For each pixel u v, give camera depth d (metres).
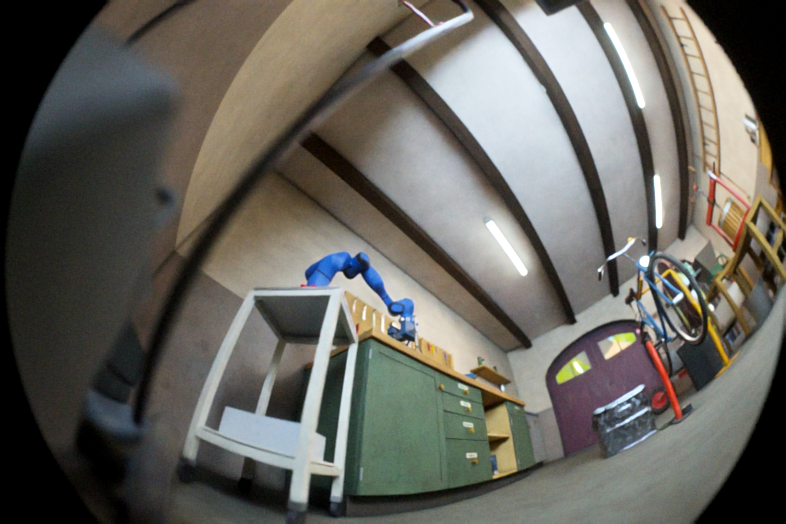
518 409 2.025
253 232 1.740
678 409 0.438
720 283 0.703
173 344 0.873
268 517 0.329
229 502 0.328
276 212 2.069
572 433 2.991
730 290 0.582
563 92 1.568
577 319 4.075
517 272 3.357
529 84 1.698
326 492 0.674
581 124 1.867
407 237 2.990
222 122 0.763
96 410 0.064
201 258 0.188
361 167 2.400
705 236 1.949
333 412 0.980
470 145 2.070
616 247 2.963
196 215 1.190
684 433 0.214
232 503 0.331
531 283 3.511
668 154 1.719
